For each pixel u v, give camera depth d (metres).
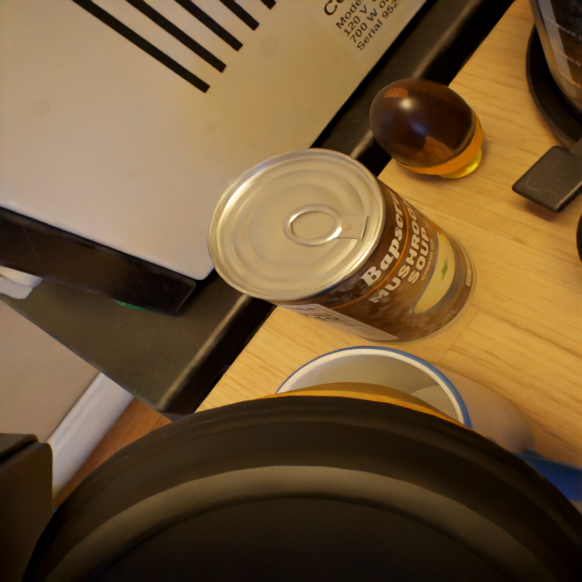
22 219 0.370
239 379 0.441
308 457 0.080
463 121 0.368
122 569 0.082
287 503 0.081
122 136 0.377
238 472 0.079
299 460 0.079
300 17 0.409
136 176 0.397
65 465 1.538
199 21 0.369
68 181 0.372
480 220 0.406
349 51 0.447
